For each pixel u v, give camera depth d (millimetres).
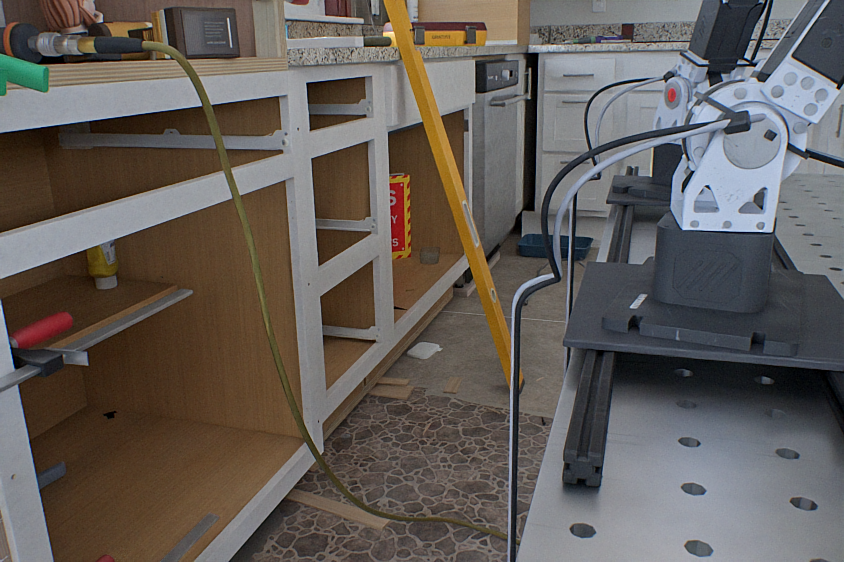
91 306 1448
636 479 396
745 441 431
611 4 3861
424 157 2755
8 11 1512
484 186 2755
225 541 1258
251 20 1351
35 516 857
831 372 471
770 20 3637
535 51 3414
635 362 542
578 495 383
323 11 3048
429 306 2353
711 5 908
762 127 500
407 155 2774
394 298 2331
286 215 1446
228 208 1483
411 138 2750
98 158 1548
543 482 395
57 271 1646
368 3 3211
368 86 1780
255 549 1464
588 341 514
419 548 1455
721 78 965
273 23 1327
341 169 1886
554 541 348
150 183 1525
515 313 616
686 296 550
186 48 1111
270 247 1478
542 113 3517
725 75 966
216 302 1559
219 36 1155
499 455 1782
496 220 2983
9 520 823
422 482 1678
